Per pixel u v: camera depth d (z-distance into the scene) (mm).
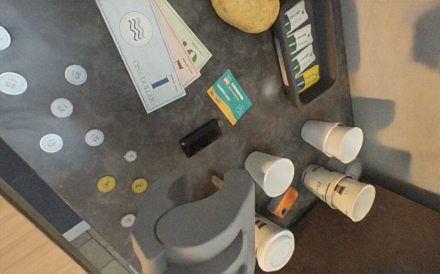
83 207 368
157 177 418
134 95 363
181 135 420
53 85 309
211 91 427
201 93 419
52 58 301
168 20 357
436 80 476
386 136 637
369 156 722
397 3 456
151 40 352
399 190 703
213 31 400
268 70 480
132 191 401
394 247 529
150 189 202
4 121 293
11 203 346
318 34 508
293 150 584
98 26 316
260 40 452
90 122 342
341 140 487
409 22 458
